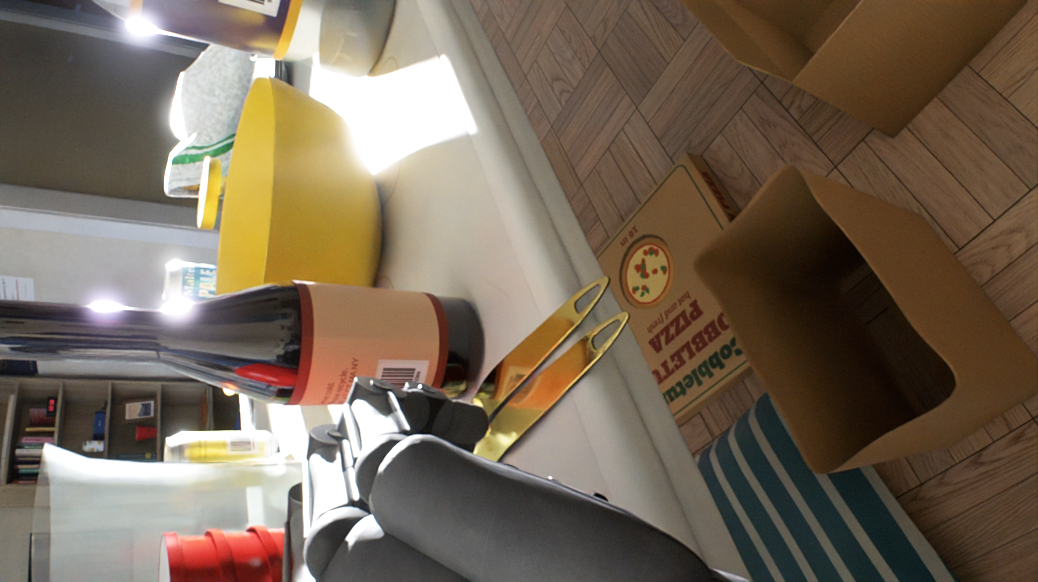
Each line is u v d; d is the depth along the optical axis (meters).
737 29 0.763
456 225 0.368
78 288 3.100
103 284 3.140
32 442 3.270
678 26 1.244
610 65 1.418
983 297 0.724
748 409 0.992
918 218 0.790
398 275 0.439
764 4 0.919
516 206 0.318
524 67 1.735
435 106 0.407
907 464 0.817
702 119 1.176
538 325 0.289
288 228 0.374
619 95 1.384
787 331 0.752
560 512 0.103
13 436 3.247
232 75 1.048
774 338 0.727
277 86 0.411
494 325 0.322
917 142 0.836
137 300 3.314
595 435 0.250
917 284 0.609
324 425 0.169
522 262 0.305
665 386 1.145
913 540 0.751
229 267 0.568
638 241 1.234
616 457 0.240
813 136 0.977
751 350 0.686
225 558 0.196
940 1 0.671
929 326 0.548
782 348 0.722
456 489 0.107
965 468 0.753
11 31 3.340
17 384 3.365
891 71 0.746
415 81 0.440
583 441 0.255
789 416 0.635
